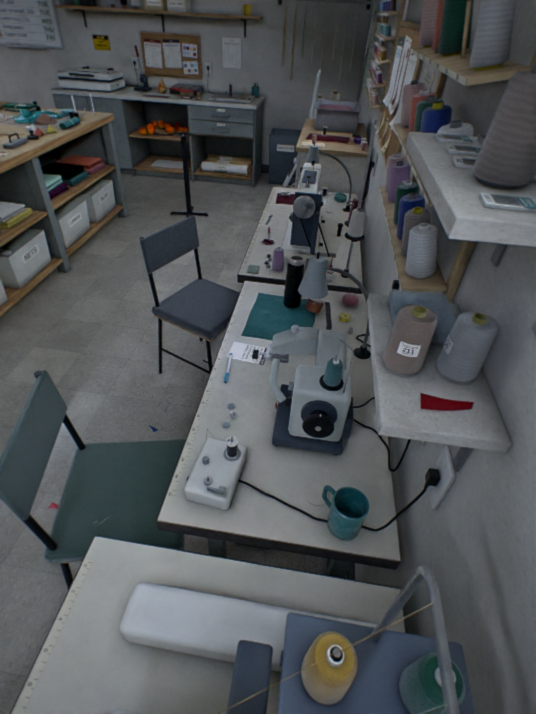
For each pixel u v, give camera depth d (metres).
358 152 2.533
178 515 0.940
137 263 3.380
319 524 0.938
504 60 0.625
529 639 0.471
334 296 1.692
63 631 0.776
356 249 2.037
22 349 2.500
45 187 2.835
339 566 1.042
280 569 0.878
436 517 0.794
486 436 0.566
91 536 1.168
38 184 2.772
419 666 0.344
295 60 4.563
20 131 2.952
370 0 3.944
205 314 2.029
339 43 4.409
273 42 4.488
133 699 0.705
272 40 4.478
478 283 0.741
